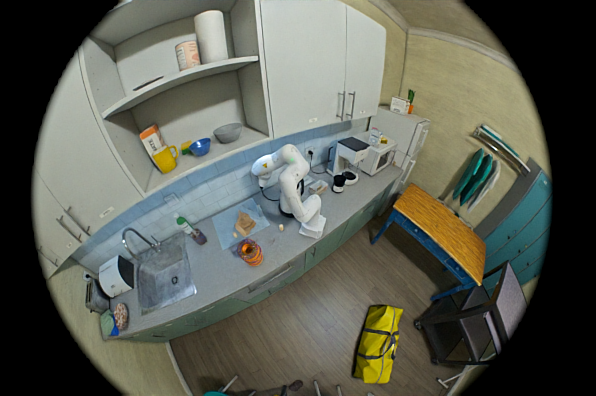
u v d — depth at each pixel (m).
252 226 0.919
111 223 0.520
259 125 0.642
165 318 0.489
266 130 0.602
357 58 0.548
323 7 0.291
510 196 0.502
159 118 0.479
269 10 0.249
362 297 1.282
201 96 0.548
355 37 0.451
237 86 0.618
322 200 1.099
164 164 0.452
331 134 1.277
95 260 0.458
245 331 1.091
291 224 0.965
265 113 0.537
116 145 0.257
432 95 1.123
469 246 0.745
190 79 0.421
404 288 1.247
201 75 0.421
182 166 0.502
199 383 0.551
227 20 0.345
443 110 1.098
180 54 0.254
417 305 1.058
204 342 0.939
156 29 0.195
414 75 1.168
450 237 0.868
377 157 1.116
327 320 1.159
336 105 0.694
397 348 0.781
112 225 0.530
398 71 1.223
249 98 0.597
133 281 0.596
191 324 0.685
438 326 0.686
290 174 0.587
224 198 1.033
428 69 0.953
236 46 0.445
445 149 1.314
